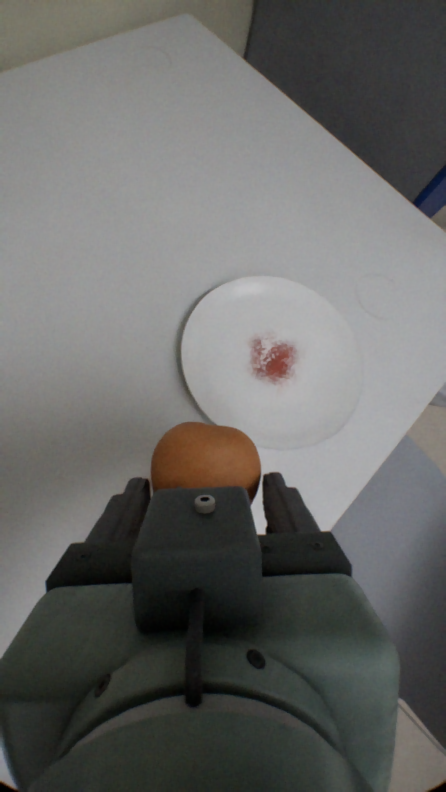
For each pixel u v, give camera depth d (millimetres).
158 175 433
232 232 423
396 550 608
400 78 560
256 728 54
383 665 75
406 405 384
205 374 344
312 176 481
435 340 422
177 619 80
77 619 85
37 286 355
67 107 445
